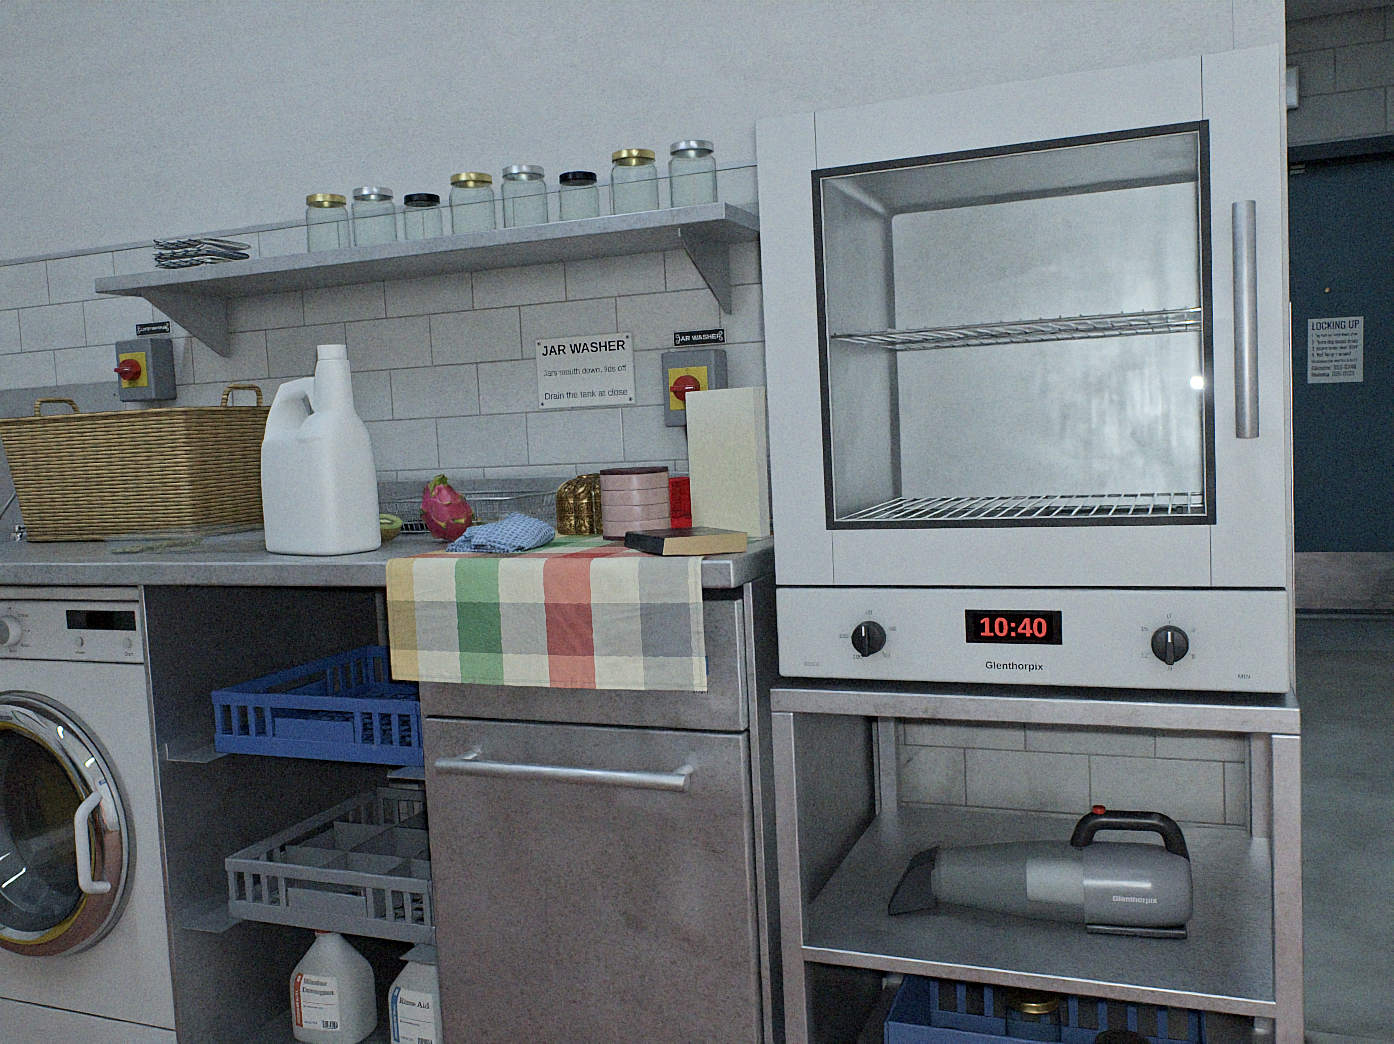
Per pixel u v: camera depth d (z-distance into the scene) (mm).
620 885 1610
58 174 2692
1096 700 1385
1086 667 1392
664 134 2153
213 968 2022
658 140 2158
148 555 1928
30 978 2111
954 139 1395
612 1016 1632
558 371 2266
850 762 1943
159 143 2578
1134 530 1360
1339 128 5505
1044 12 1900
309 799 2250
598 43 2184
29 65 2696
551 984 1664
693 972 1581
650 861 1590
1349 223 5628
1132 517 1359
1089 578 1383
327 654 2304
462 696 1674
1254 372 1247
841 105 2031
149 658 1910
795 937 1547
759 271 2107
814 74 2043
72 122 2664
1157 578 1355
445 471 2381
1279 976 1336
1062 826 1932
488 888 1688
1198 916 1572
